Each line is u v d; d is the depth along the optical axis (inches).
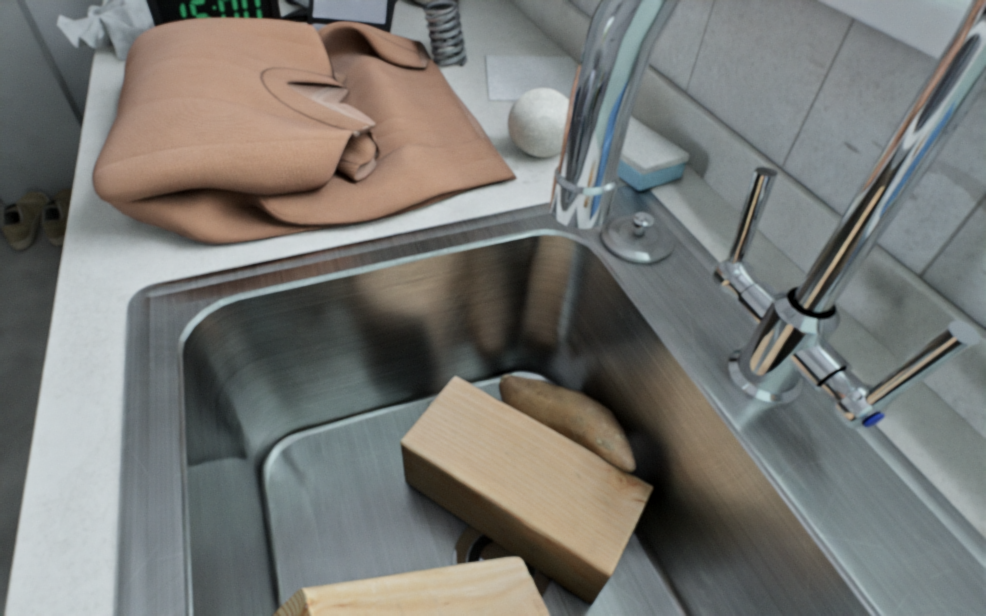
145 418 15.83
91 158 24.44
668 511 20.00
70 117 74.06
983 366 15.80
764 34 20.34
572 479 19.84
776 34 19.88
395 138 24.64
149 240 21.00
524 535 19.61
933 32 14.55
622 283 20.09
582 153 8.47
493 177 23.57
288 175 20.01
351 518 22.17
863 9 16.04
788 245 21.10
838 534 14.17
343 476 23.34
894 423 16.52
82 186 23.10
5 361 61.32
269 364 21.53
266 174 19.68
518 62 31.56
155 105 20.70
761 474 15.45
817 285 14.24
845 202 18.90
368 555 21.24
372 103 25.76
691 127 24.48
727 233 22.18
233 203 21.20
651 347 19.07
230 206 21.10
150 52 23.76
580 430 21.20
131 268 19.99
